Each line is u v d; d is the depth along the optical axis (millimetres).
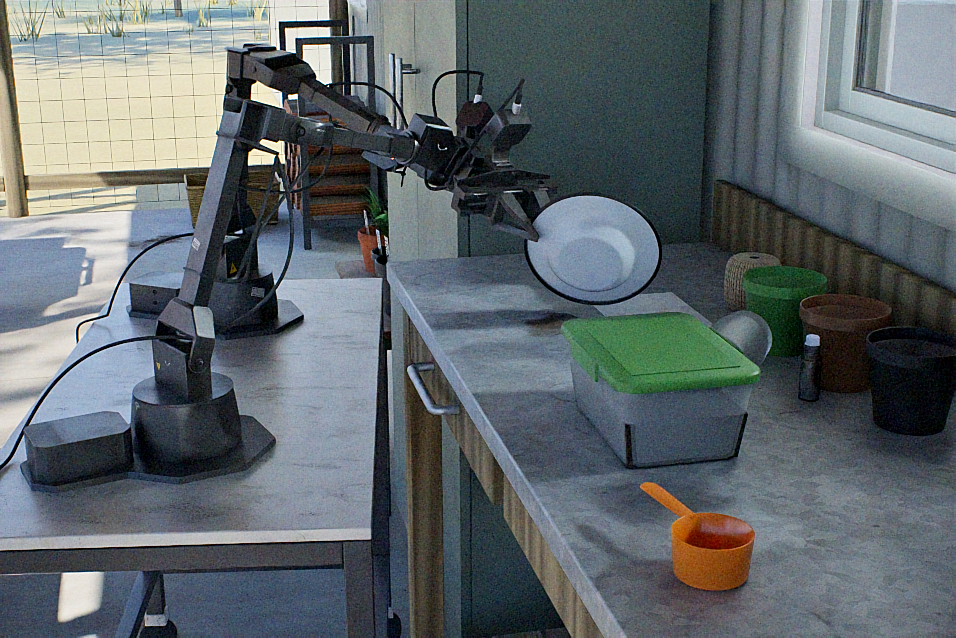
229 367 1964
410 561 2144
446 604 2513
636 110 2170
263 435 1690
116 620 2730
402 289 1900
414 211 2547
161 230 5963
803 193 1889
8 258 5509
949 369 1337
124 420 1621
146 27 15805
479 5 2063
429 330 1713
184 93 10357
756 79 2042
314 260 5452
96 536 1447
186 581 2884
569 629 1243
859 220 1744
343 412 1789
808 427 1389
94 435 1576
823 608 1035
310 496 1537
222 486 1565
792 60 1881
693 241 2261
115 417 1630
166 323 1641
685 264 2010
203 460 1616
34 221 6145
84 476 1572
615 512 1199
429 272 1974
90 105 9773
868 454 1320
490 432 1400
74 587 2862
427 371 1863
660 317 1433
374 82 5476
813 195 1878
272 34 11169
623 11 2116
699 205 2244
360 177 5657
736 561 1052
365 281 2403
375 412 1788
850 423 1399
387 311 3140
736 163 2103
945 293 1504
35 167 7501
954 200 1510
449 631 2502
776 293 1568
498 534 2342
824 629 1005
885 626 1009
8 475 1598
